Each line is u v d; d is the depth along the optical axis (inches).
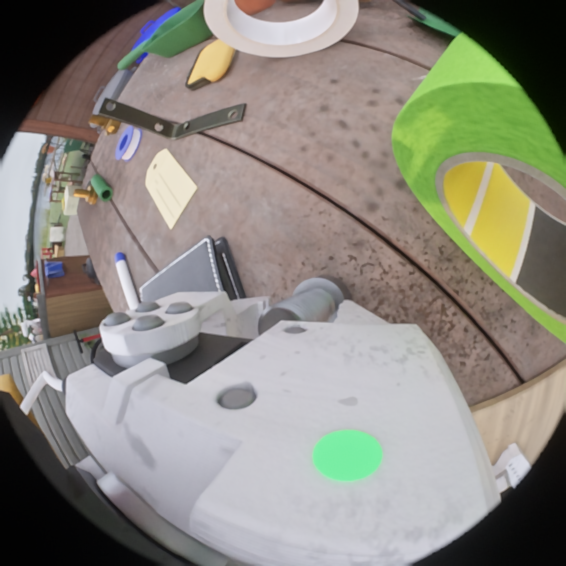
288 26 3.86
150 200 7.92
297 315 2.83
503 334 3.41
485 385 3.63
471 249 3.29
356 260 4.90
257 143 5.58
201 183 6.58
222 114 5.82
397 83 3.67
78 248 105.27
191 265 5.96
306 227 5.30
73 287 52.52
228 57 5.20
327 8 2.73
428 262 4.17
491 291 3.54
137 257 8.63
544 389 2.30
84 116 33.32
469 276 3.78
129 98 9.36
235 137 5.87
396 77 3.63
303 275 5.47
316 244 5.25
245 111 5.63
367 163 4.48
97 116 8.67
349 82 4.21
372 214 4.61
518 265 2.45
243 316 3.07
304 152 5.07
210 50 5.41
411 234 4.30
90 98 30.33
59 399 36.17
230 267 6.13
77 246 106.65
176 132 6.82
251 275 6.10
